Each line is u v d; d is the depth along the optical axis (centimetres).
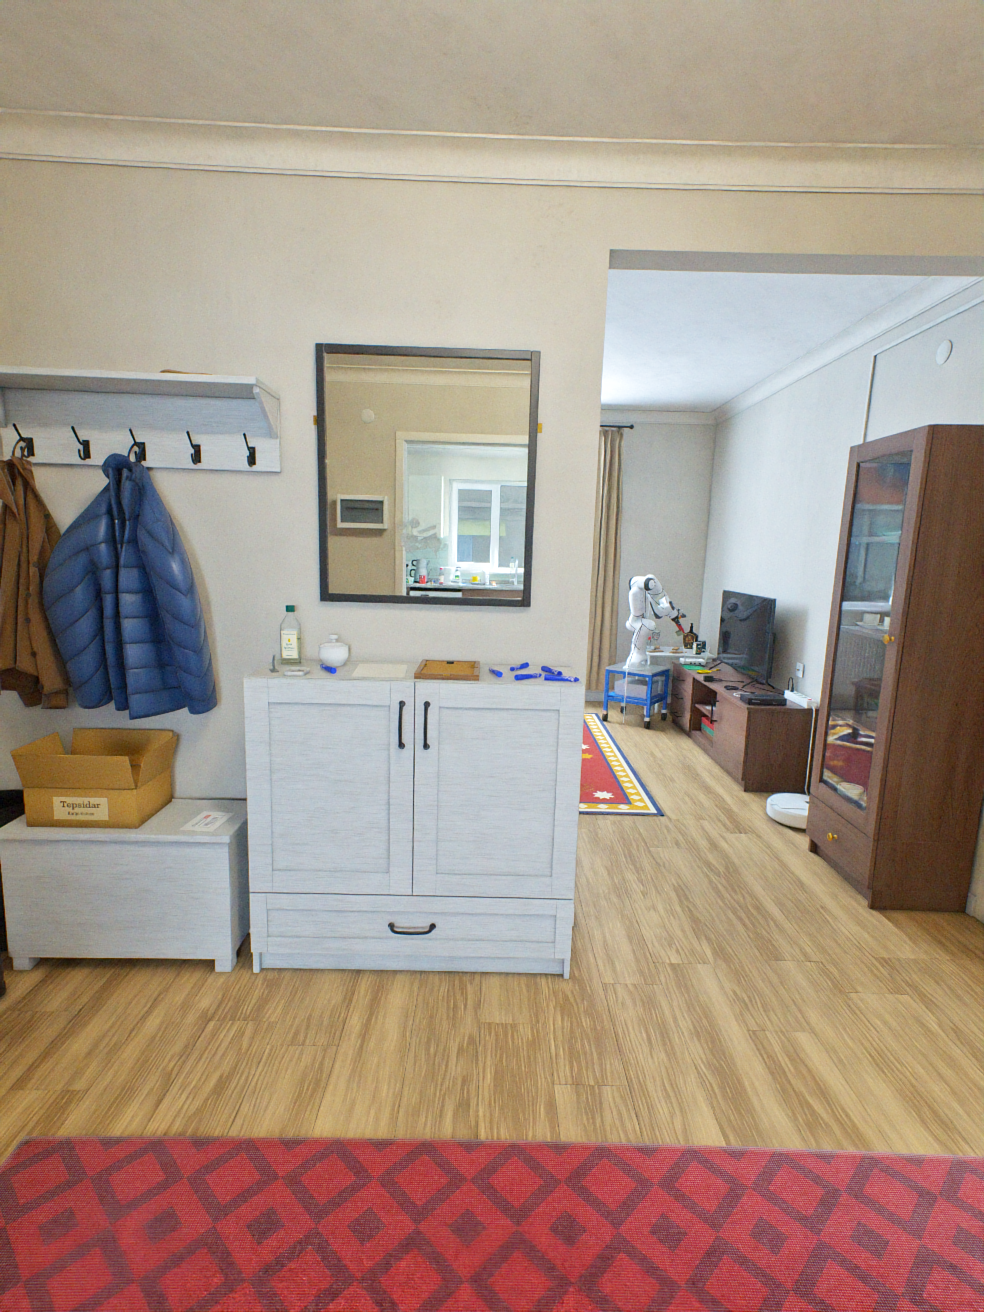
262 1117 163.4
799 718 387.8
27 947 213.8
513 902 211.3
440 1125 162.3
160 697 220.7
